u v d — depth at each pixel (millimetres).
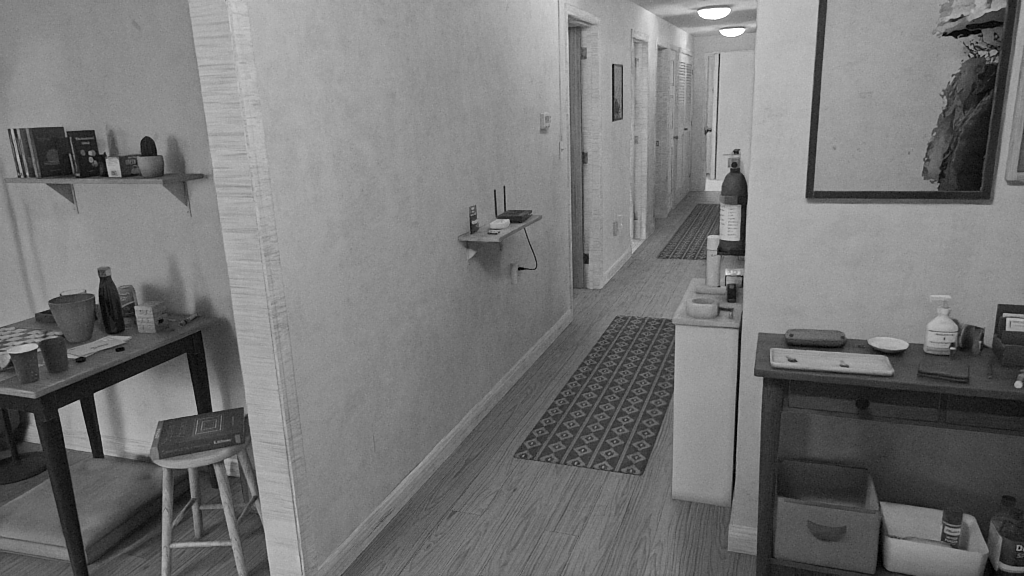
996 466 2133
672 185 9619
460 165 3197
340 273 2357
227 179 1960
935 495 2214
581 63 5591
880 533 2124
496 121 3572
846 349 2071
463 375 3352
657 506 2760
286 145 2067
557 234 4672
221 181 1968
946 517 2062
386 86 2568
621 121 6341
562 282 4843
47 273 3205
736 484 2425
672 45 8808
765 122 2109
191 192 2815
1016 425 1802
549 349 4520
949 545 2017
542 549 2525
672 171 9547
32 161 2866
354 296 2443
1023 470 2112
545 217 4411
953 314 2069
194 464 2299
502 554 2506
